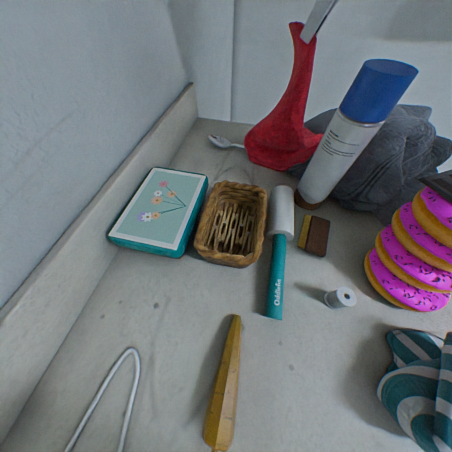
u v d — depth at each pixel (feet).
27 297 0.584
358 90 0.627
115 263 0.943
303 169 1.211
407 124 0.897
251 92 3.349
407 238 0.705
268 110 3.545
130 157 0.974
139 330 0.777
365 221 1.112
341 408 0.650
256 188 1.016
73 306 0.764
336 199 1.210
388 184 0.953
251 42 2.782
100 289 0.869
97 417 0.630
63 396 0.659
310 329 0.787
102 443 0.597
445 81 2.681
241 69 3.092
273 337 0.769
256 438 0.607
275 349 0.745
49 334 0.682
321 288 0.885
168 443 0.599
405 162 1.012
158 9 1.011
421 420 0.531
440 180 0.625
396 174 0.937
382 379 0.656
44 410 0.638
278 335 0.773
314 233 1.015
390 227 0.843
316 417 0.637
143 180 1.042
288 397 0.665
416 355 0.712
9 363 0.569
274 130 1.176
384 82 0.569
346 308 0.836
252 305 0.838
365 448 0.598
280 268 0.845
